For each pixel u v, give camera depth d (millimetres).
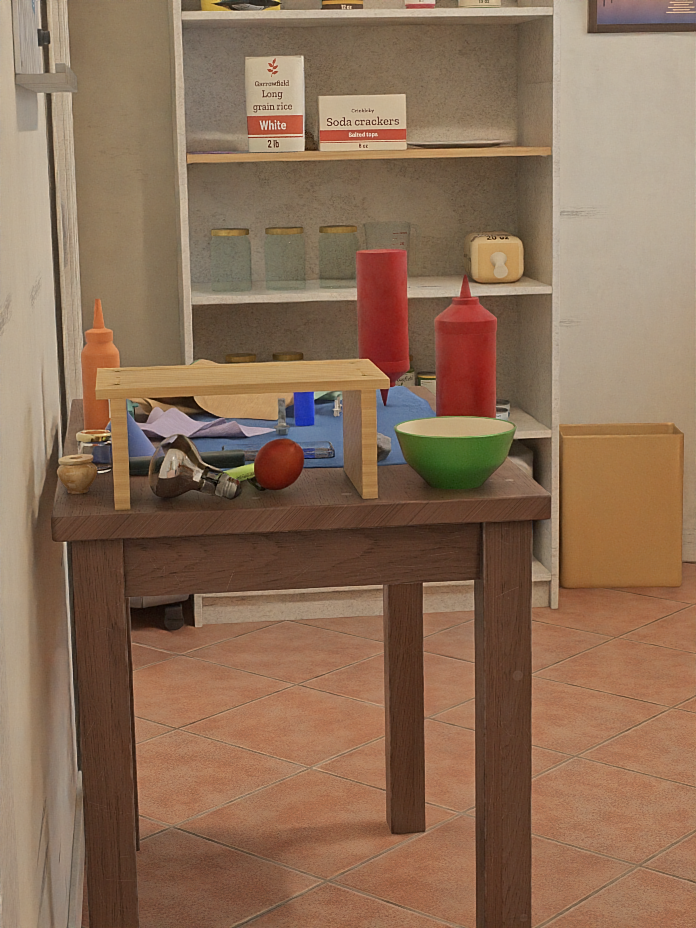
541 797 3170
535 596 4397
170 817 3112
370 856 2930
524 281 4376
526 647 2137
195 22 4145
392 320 2694
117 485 2044
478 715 2182
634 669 3893
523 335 4569
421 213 4547
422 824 3021
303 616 4334
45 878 2039
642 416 4740
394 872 2866
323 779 3277
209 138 4447
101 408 2456
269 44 4423
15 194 2009
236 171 4471
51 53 2874
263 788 3239
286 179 4489
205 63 4413
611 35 4543
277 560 2100
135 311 4524
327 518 2057
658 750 3394
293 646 4113
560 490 4588
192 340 4535
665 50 4567
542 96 4257
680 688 3758
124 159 4451
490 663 2135
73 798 2885
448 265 4581
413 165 4522
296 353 4495
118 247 4489
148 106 4434
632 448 4501
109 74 4409
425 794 3195
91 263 4488
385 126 4253
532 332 4466
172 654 4069
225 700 3737
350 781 3265
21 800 1707
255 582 2102
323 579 2112
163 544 2080
